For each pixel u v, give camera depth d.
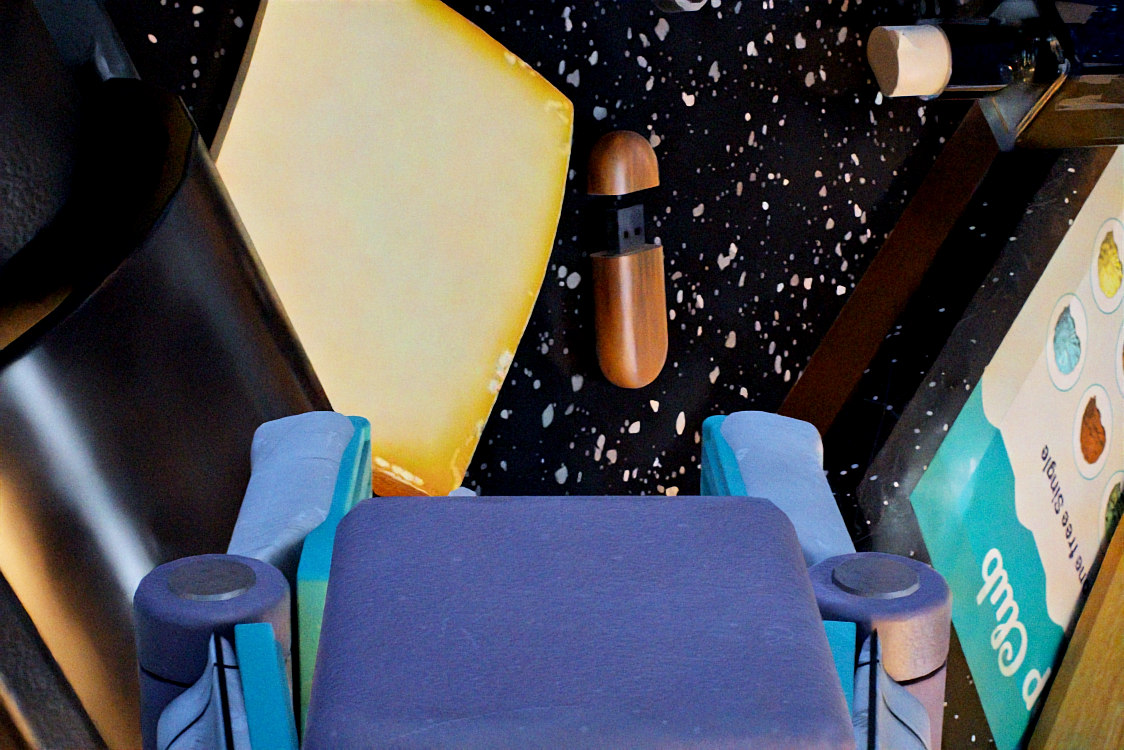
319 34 0.553
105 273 0.338
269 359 0.371
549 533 0.158
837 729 0.135
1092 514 0.858
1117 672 0.822
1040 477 0.821
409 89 0.573
